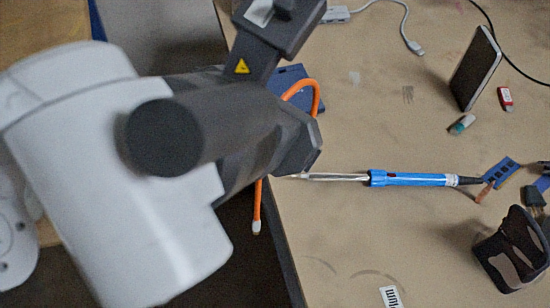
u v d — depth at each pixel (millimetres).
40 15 748
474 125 870
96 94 219
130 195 218
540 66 953
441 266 728
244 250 1516
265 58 316
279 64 931
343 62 940
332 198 781
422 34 988
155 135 200
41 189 224
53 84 214
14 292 1424
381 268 722
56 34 728
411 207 778
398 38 979
